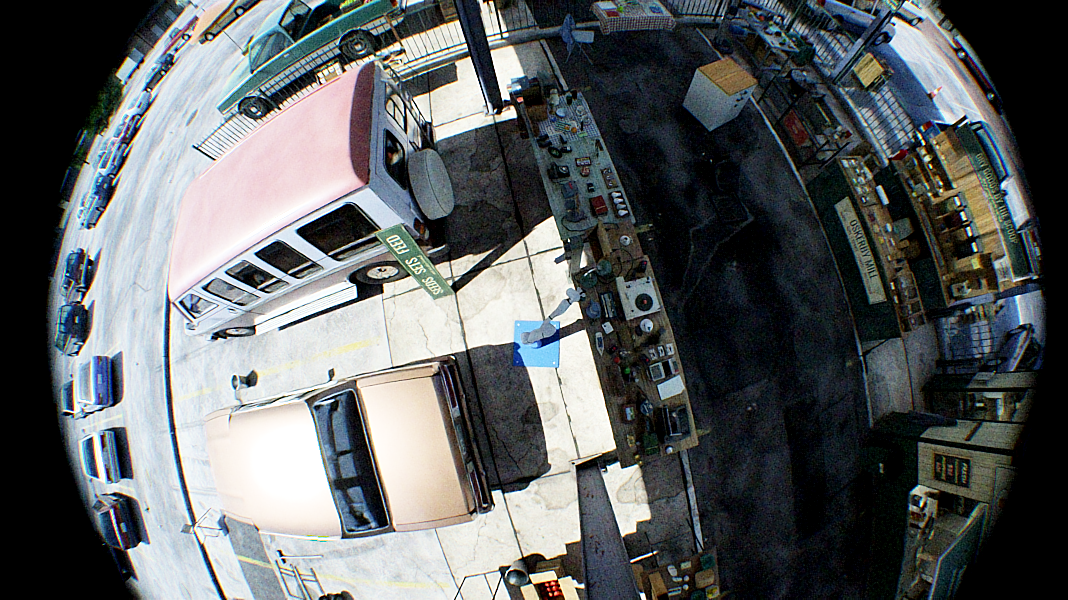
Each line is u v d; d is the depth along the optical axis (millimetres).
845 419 3062
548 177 3051
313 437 2230
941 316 2798
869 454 2734
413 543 3221
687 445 2542
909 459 2174
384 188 2205
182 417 3759
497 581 3082
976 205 1629
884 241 2578
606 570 1389
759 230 3585
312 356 3721
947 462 1550
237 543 3265
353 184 1985
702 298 3499
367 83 2117
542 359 3502
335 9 4249
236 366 3809
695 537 2765
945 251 2368
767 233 3571
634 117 3978
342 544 3244
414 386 2704
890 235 2582
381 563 3179
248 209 1986
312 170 1966
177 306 2193
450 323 3655
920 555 1663
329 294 3493
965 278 2067
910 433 2263
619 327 2761
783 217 3592
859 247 2887
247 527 3321
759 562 2846
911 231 2863
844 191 2886
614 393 2646
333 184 1962
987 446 1052
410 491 2511
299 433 2229
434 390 2699
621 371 2697
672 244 3630
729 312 3448
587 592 1207
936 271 2434
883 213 2636
